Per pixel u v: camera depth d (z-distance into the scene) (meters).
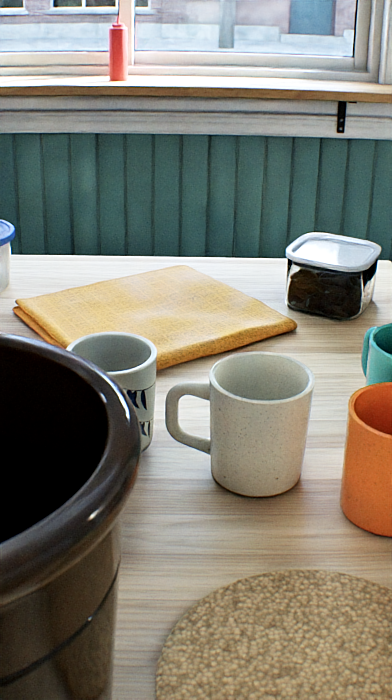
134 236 2.489
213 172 2.408
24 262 1.053
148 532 0.546
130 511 0.568
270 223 2.478
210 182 2.421
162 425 0.681
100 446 0.343
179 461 0.631
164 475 0.612
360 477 0.535
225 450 0.578
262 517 0.565
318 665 0.421
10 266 1.037
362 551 0.529
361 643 0.436
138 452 0.304
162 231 2.484
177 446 0.651
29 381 0.386
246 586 0.483
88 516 0.262
